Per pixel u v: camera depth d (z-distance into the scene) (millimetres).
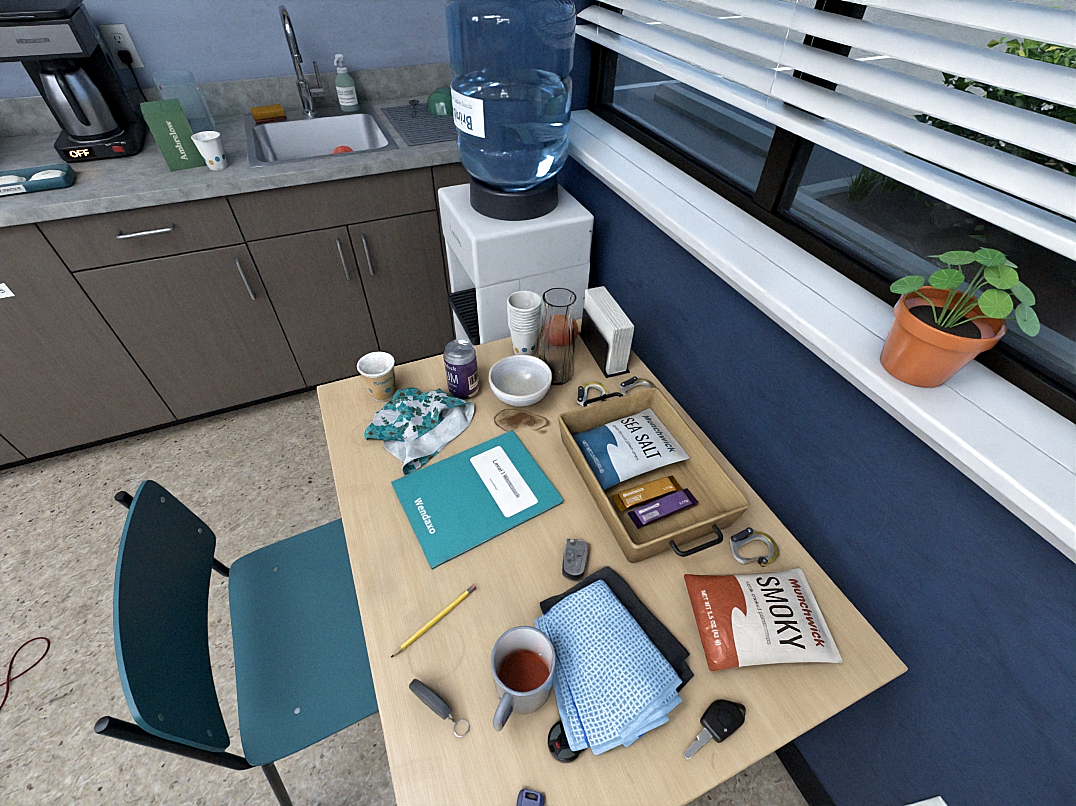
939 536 735
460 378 1041
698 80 944
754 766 1266
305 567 1126
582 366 1177
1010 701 708
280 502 1770
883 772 972
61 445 1772
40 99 1611
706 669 730
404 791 628
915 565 784
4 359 1528
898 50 640
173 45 1671
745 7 828
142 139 1618
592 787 633
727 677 723
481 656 737
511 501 909
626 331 1079
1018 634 673
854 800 1073
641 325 1330
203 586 962
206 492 1793
